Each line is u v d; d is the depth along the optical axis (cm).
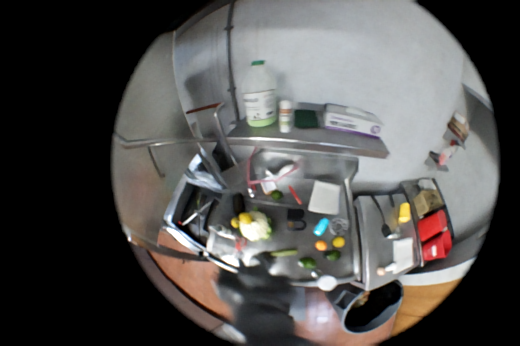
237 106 50.5
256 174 87.2
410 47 16.7
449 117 32.9
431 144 56.5
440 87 23.0
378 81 37.3
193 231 53.6
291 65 36.8
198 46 17.0
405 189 84.4
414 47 15.3
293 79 41.8
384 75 34.2
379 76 35.3
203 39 15.1
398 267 32.6
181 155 29.8
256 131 36.5
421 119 44.9
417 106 39.9
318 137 36.4
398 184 101.8
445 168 53.3
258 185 80.6
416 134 53.9
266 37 25.5
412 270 41.6
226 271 8.1
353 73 37.2
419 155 67.5
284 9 14.5
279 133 36.3
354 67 34.9
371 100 45.4
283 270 43.1
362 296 45.1
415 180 96.5
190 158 35.9
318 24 21.2
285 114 31.9
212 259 34.5
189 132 33.1
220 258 39.1
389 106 45.5
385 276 31.7
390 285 34.7
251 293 5.7
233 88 40.3
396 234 50.6
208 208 73.1
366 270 38.2
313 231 61.7
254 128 37.9
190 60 21.3
